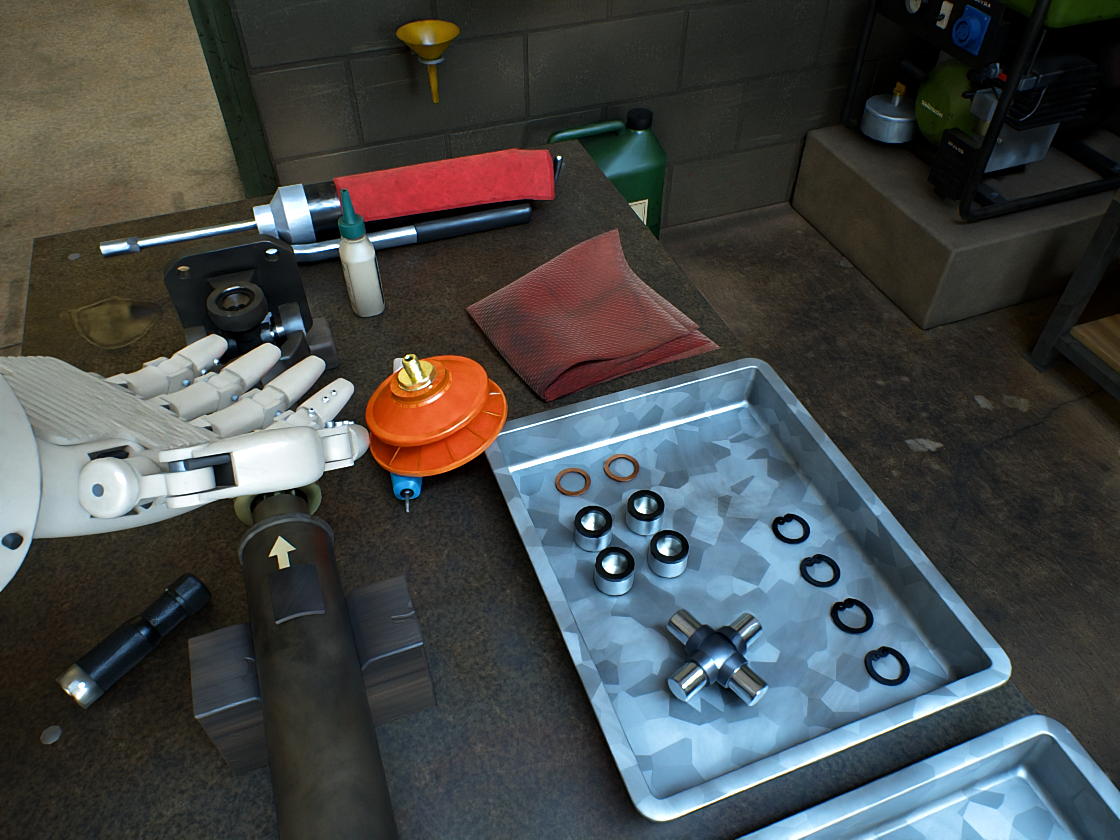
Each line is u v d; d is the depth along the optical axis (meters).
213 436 0.312
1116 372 1.834
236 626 0.467
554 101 2.014
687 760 0.487
